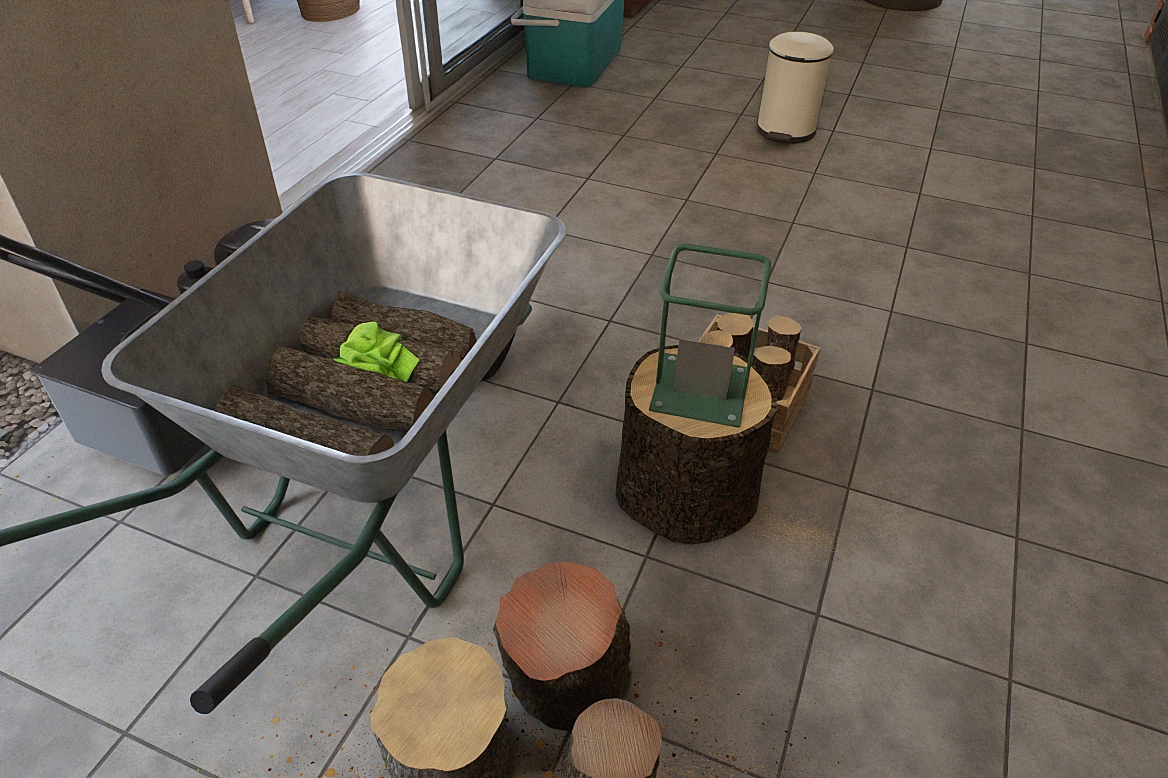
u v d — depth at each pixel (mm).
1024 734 1700
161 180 2417
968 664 1813
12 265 2208
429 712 1430
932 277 2859
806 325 2661
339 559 1993
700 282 2824
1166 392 2450
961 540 2053
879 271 2882
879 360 2543
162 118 2362
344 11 4558
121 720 1702
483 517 2091
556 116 3728
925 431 2323
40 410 2347
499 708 1438
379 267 2135
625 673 1755
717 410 1872
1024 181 3346
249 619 1873
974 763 1656
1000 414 2375
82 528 2052
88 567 1970
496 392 2421
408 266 2108
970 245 3005
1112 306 2750
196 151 2508
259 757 1650
